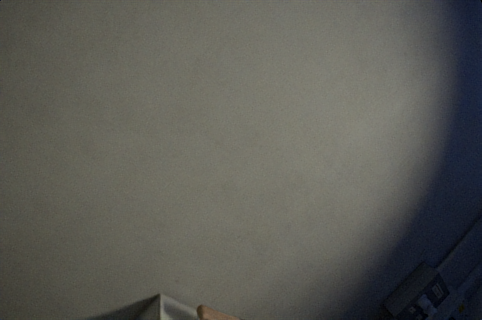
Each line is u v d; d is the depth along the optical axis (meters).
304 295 0.610
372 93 0.463
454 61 0.499
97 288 0.441
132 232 0.423
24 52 0.290
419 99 0.503
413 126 0.523
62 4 0.286
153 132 0.377
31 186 0.350
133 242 0.429
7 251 0.369
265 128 0.426
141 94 0.354
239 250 0.501
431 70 0.487
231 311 0.557
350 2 0.391
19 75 0.298
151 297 0.481
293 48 0.393
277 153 0.450
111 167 0.376
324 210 0.529
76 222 0.389
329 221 0.544
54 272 0.406
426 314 0.763
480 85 0.551
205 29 0.348
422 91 0.498
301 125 0.444
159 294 0.482
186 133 0.391
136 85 0.348
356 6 0.396
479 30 0.494
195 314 0.510
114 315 0.472
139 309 0.484
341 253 0.594
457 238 0.760
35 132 0.328
